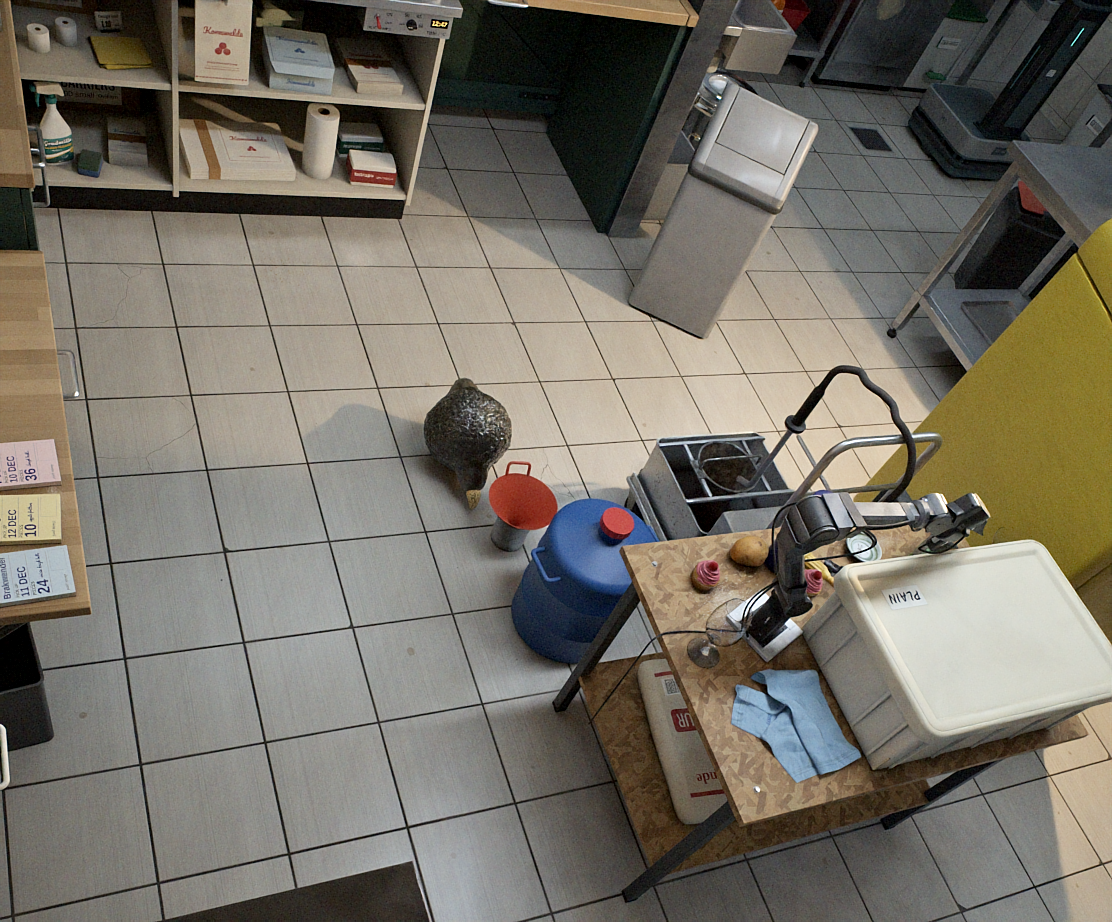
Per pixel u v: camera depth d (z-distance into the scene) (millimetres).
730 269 3663
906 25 5246
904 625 2060
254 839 2385
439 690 2748
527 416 3430
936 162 5367
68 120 3386
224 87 3134
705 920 2597
